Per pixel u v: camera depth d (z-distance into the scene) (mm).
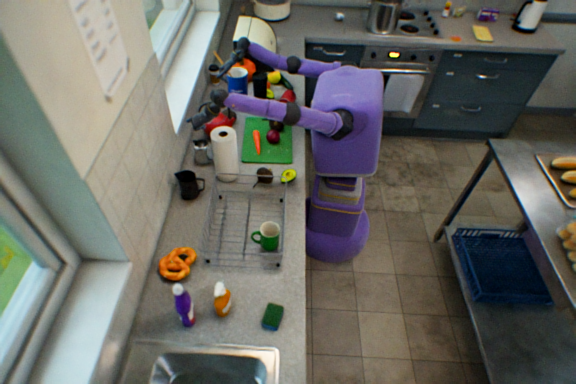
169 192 1556
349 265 2490
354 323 2225
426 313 2281
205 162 1730
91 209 976
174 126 1633
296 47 2514
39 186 912
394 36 2654
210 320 1242
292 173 1668
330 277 2426
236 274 1360
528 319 2056
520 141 1934
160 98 1381
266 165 1745
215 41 2358
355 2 2958
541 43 2658
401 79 2835
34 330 968
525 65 2749
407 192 2948
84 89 871
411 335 2187
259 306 1280
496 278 2221
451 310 2299
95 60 910
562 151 1891
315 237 2404
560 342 1976
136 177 1193
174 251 1371
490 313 2072
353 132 1728
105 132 985
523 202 1651
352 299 2328
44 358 977
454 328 2223
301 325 1240
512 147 1900
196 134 1879
